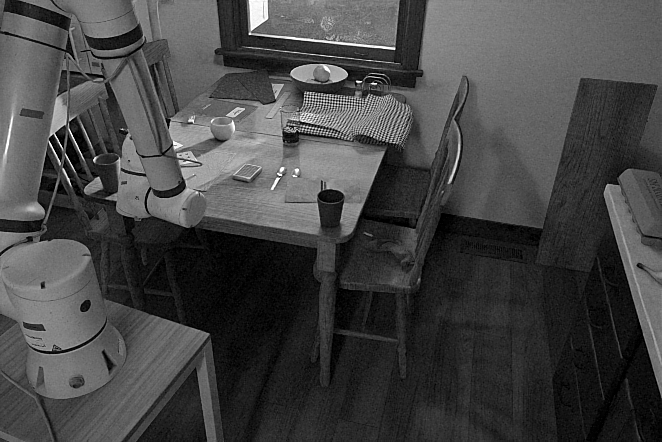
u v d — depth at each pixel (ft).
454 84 8.573
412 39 8.312
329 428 6.584
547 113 8.466
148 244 7.020
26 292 3.463
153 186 4.646
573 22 7.731
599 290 5.415
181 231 7.234
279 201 6.011
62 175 6.735
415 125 9.080
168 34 9.302
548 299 8.563
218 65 9.375
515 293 8.655
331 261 5.886
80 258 3.682
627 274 4.440
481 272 9.057
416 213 7.757
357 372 7.283
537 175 9.027
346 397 6.954
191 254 9.249
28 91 3.738
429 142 9.177
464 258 9.352
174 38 9.313
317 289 8.607
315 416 6.715
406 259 6.594
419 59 8.501
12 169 3.793
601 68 7.955
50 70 3.806
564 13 7.699
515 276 8.997
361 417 6.720
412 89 8.774
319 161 6.786
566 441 5.741
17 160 3.796
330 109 8.048
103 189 6.118
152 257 9.158
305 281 8.755
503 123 8.709
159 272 8.849
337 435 6.511
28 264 3.619
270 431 6.532
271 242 9.581
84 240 9.494
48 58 3.771
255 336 7.762
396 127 7.417
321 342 6.627
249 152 6.932
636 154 8.474
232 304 8.282
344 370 7.305
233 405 6.816
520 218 9.510
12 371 4.087
